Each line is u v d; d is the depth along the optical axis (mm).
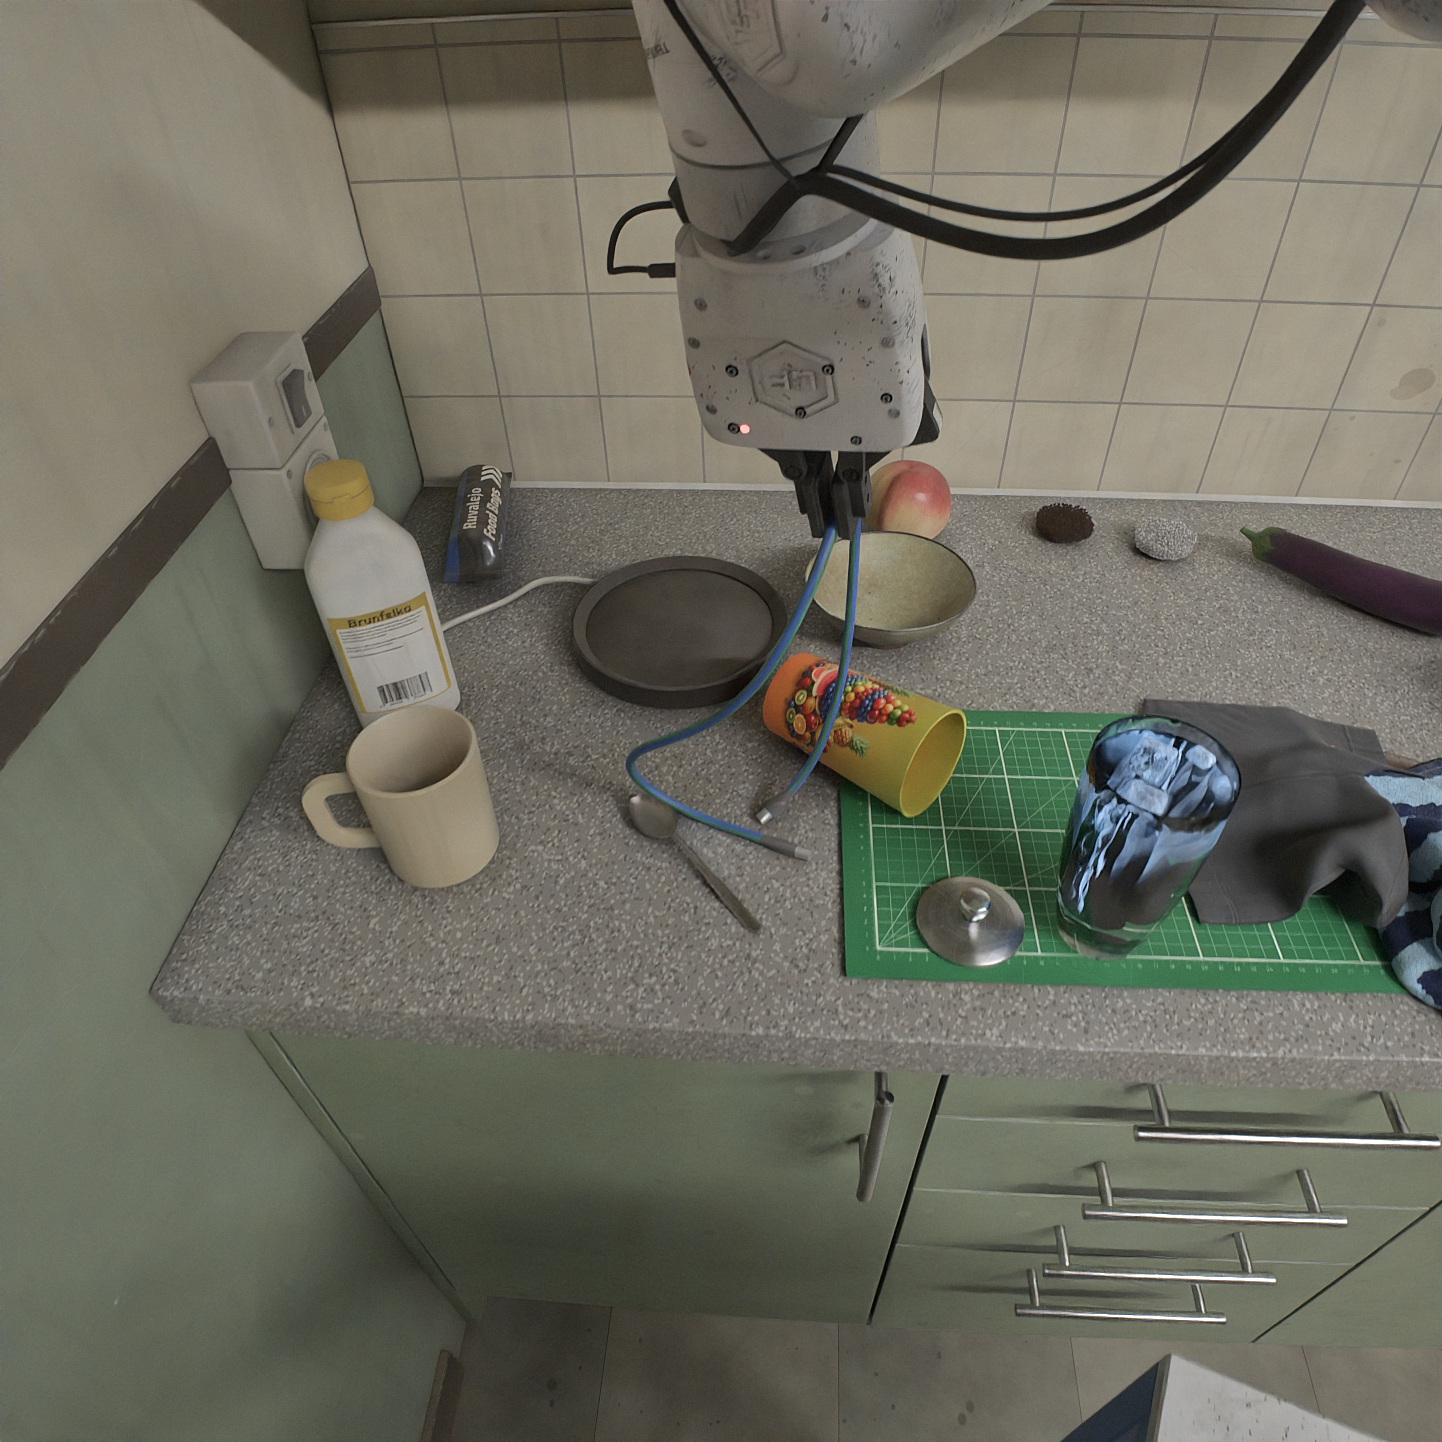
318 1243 845
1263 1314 1009
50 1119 521
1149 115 750
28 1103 505
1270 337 862
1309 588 868
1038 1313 915
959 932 607
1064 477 977
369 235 863
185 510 623
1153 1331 1071
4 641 483
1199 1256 895
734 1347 1240
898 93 250
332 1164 871
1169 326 864
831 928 626
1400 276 814
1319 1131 627
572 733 761
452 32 748
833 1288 1031
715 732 757
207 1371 672
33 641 497
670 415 965
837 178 335
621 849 677
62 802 528
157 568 597
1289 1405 425
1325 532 931
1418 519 945
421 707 646
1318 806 636
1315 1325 1028
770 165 325
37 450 499
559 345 923
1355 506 964
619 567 919
